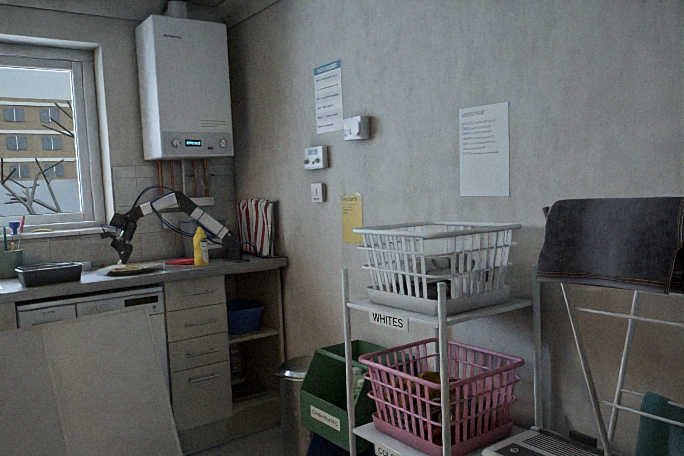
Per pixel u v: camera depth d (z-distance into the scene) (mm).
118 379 2185
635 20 1529
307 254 2924
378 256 1966
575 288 1735
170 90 2989
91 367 2136
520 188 1863
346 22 2514
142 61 3088
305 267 2949
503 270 1786
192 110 3060
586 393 1735
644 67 1521
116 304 2617
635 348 1603
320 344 2896
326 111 2687
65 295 2601
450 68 2059
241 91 3351
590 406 1728
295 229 2997
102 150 3211
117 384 2177
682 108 1455
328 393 2503
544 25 1746
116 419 2135
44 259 2943
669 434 1270
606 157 1624
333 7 2580
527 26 1793
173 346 2770
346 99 2560
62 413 2025
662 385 1551
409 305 1751
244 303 3374
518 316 1911
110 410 2132
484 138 1962
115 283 2570
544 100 1767
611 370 1665
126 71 3143
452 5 2028
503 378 1789
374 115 2415
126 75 3143
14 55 2998
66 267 2519
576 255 1108
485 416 1769
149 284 2808
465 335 2107
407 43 2223
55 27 2938
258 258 3099
